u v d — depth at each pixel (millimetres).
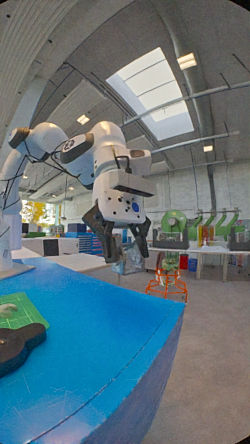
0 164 2096
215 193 8686
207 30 1119
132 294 415
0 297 284
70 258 2262
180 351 918
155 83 4372
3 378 79
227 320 1212
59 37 1592
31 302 301
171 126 6477
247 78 2044
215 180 8671
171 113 6210
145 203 12463
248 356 594
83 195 18622
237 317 1204
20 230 1209
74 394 88
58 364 133
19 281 434
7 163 481
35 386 86
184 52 1744
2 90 2314
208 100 3227
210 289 2241
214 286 2348
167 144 7288
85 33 1372
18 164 509
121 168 261
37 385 89
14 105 3716
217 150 6958
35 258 874
